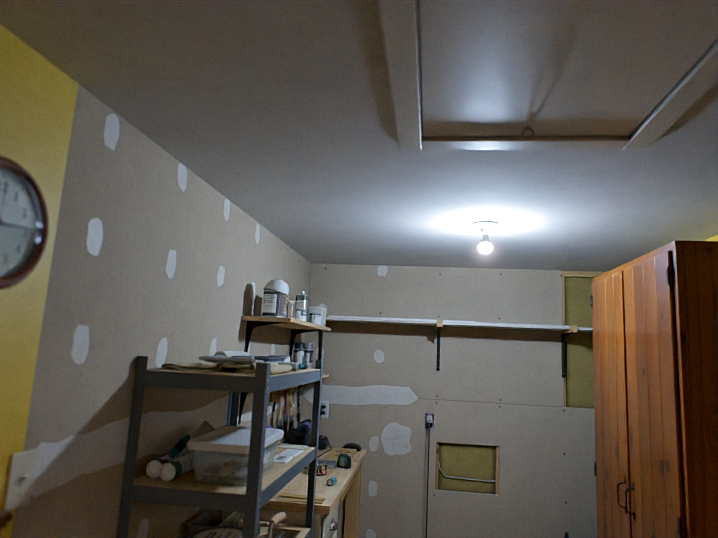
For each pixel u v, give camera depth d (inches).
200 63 44.53
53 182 46.25
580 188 71.88
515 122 52.58
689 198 73.77
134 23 39.30
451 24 37.48
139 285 60.46
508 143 56.67
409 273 142.17
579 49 39.69
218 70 45.54
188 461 63.58
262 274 104.63
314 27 38.76
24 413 43.58
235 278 90.21
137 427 58.77
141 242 60.63
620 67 41.82
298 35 39.85
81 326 50.50
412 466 133.41
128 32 40.50
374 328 140.77
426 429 134.55
